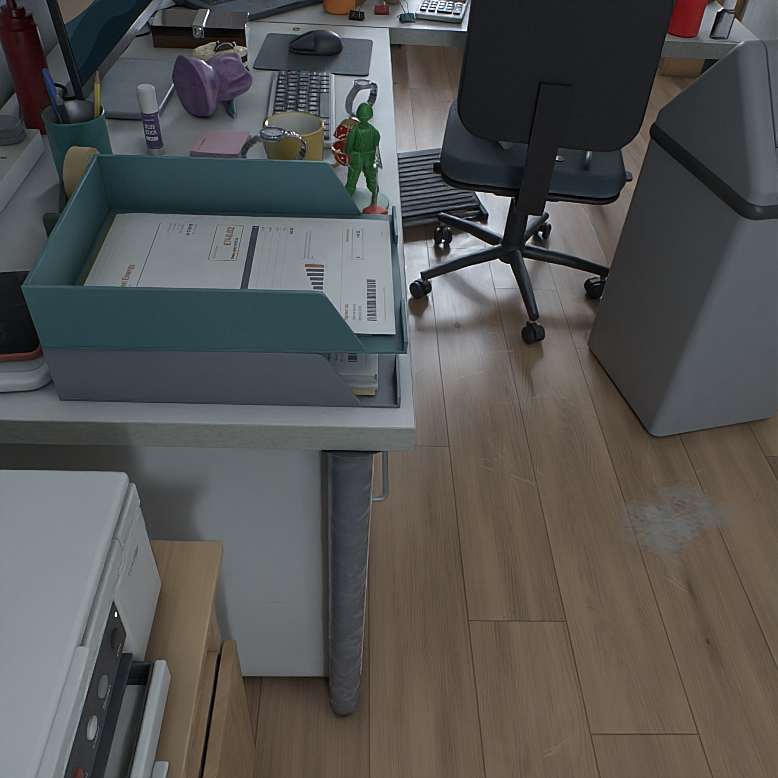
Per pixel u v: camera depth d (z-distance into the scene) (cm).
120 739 61.0
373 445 74.9
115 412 72.8
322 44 143.9
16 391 74.2
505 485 163.9
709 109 140.7
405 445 75.0
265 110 126.3
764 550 154.8
